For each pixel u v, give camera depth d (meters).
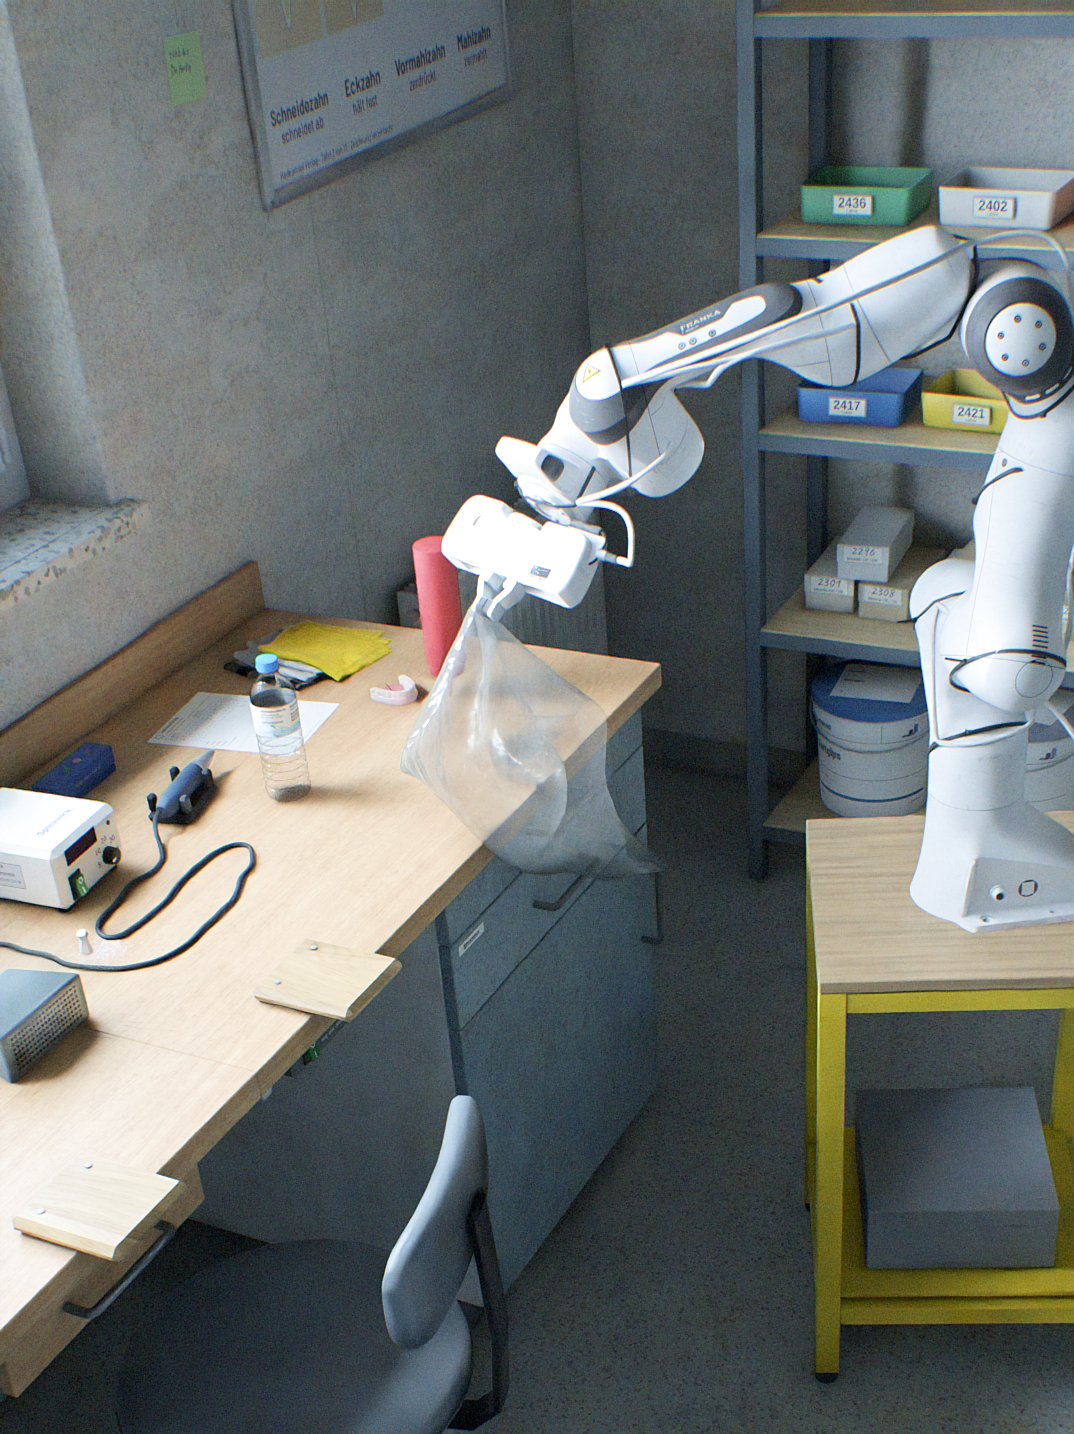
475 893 2.348
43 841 2.182
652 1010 2.949
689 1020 3.348
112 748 2.541
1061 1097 2.764
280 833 2.325
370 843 2.288
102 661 2.592
